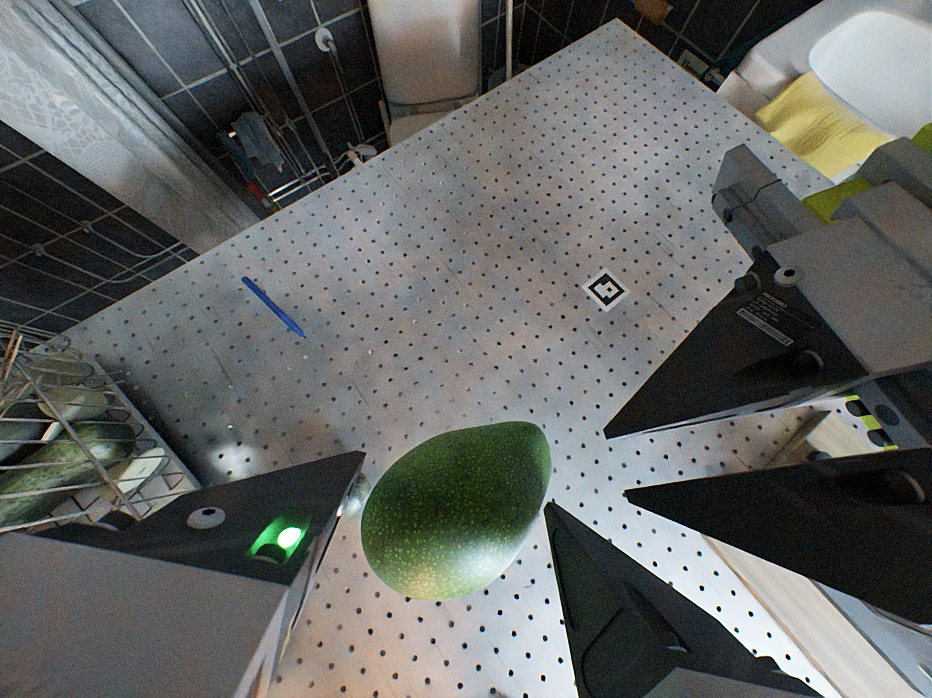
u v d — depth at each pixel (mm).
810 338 82
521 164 518
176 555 53
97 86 644
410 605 351
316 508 76
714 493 88
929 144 83
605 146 529
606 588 84
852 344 76
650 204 498
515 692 331
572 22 1220
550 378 421
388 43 945
